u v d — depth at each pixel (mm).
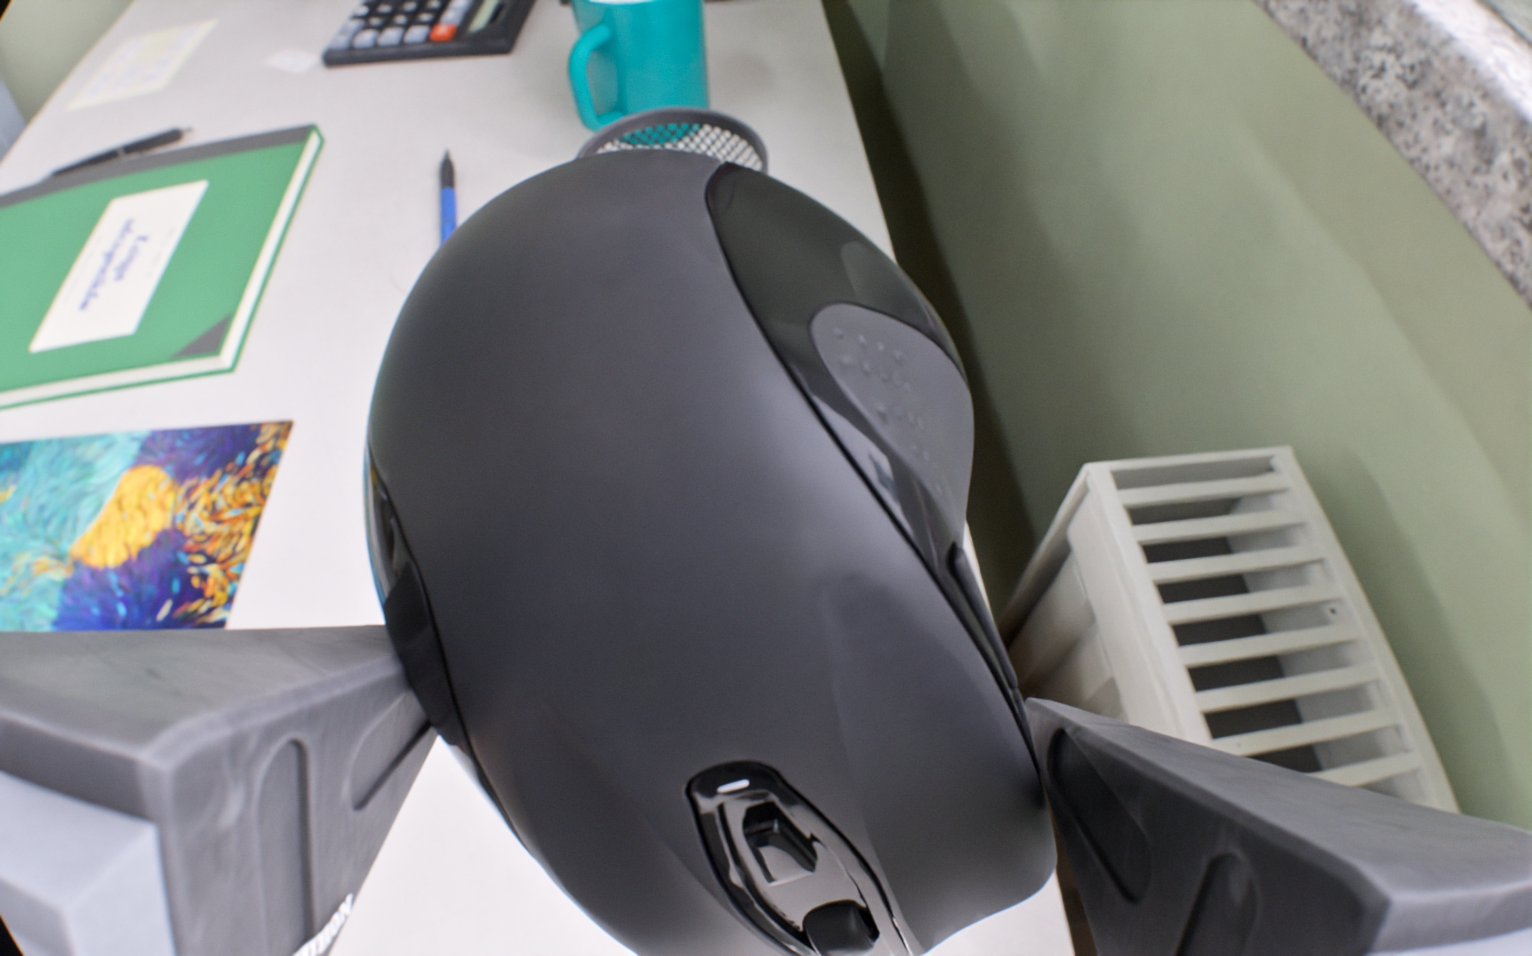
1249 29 339
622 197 68
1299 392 339
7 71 903
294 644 67
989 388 780
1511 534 232
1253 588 315
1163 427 462
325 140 503
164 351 371
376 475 69
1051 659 360
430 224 446
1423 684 274
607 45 430
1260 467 307
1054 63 557
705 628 62
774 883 79
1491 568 241
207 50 596
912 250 1049
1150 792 69
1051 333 617
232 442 352
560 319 62
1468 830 53
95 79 584
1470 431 247
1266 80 334
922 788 77
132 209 443
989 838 85
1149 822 68
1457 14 196
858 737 70
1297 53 310
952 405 83
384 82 544
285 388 375
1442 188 200
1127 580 272
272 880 52
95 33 908
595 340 61
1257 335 365
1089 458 567
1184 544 328
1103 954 71
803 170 471
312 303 410
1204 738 237
